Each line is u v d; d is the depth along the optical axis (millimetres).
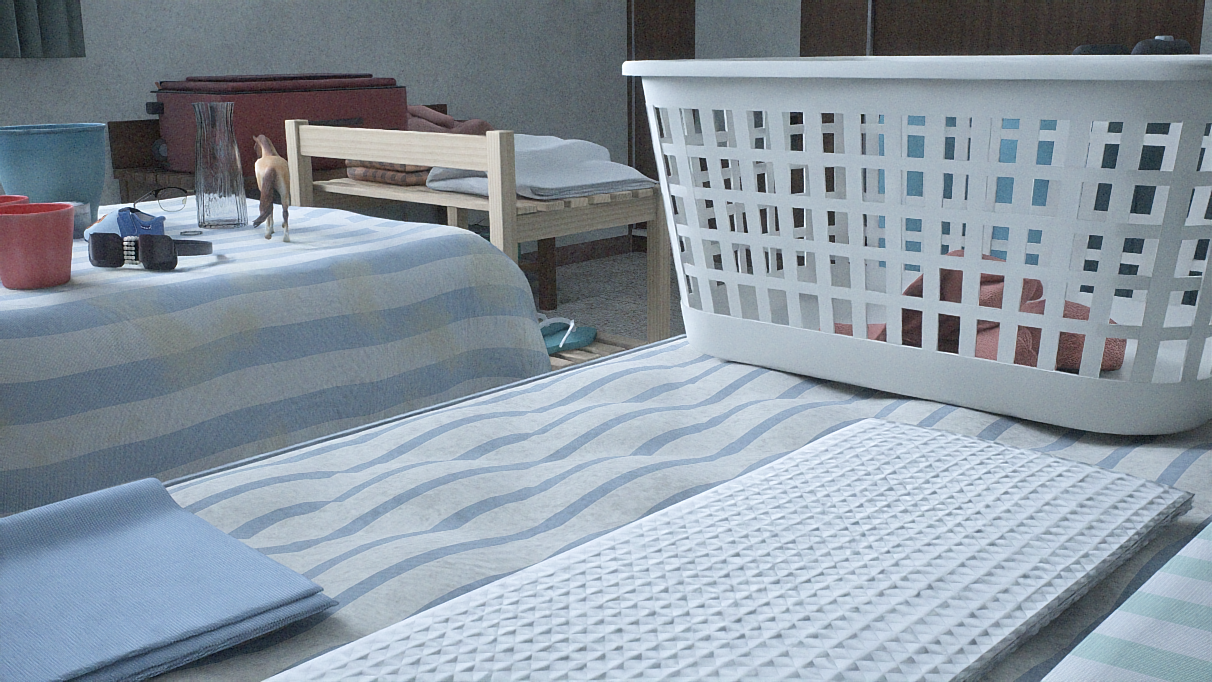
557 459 878
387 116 3060
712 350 1101
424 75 3735
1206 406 878
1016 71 820
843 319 1243
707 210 1192
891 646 553
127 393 1419
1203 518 746
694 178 1174
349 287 1638
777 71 947
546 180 2185
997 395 919
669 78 1035
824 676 526
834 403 986
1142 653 544
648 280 2380
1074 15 3328
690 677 525
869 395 1024
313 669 540
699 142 1179
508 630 569
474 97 3898
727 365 1091
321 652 585
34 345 1332
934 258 918
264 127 2805
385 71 3624
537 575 633
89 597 621
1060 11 3352
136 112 3074
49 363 1344
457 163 2088
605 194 2205
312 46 3424
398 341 1713
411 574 660
